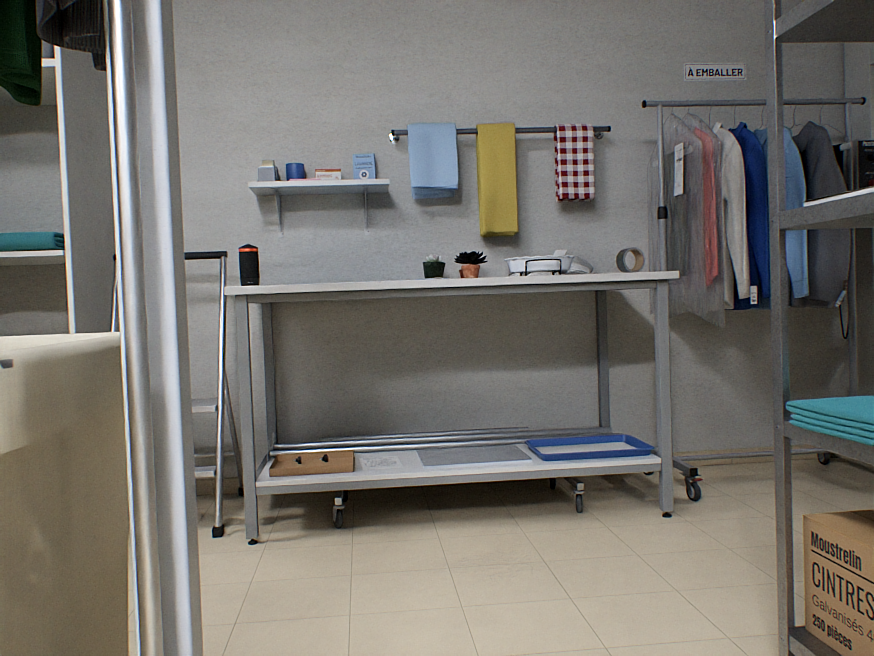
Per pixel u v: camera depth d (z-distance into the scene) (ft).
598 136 11.519
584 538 8.517
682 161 9.947
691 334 11.762
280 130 11.095
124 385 2.698
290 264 11.166
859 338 11.649
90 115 9.984
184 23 10.925
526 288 8.937
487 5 11.318
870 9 4.539
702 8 11.622
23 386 2.196
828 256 9.917
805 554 5.140
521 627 6.290
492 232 10.885
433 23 11.252
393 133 10.849
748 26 11.697
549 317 11.547
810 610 5.110
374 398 11.339
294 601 7.021
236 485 11.165
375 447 10.143
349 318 11.269
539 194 11.476
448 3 11.264
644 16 11.542
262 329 11.157
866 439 4.198
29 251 9.162
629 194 11.604
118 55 2.495
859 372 11.682
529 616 6.499
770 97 5.063
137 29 2.664
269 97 11.066
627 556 7.885
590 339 11.617
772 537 8.311
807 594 5.136
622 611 6.530
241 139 11.047
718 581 7.119
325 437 11.290
